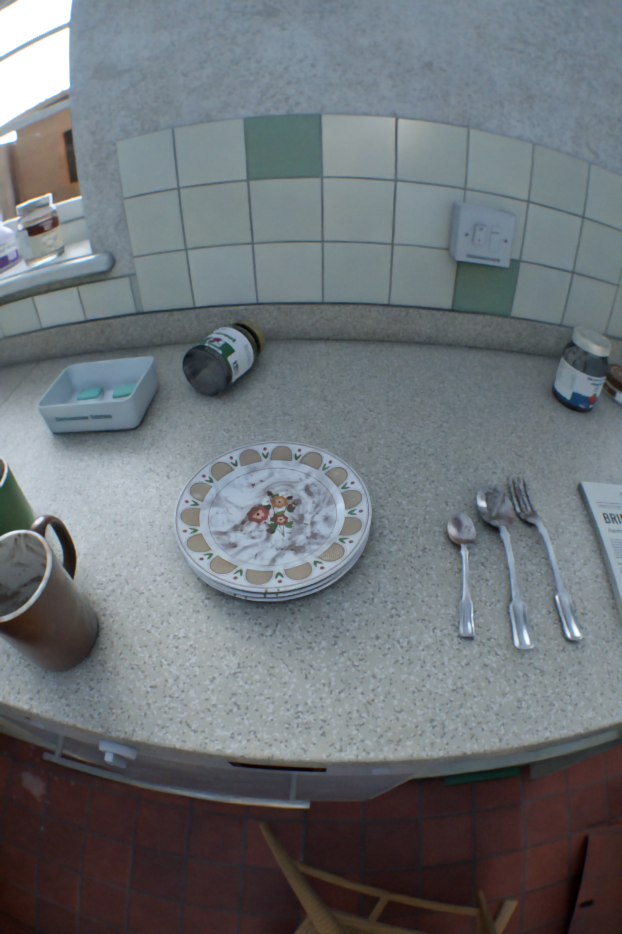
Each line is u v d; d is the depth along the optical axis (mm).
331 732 279
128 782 401
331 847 833
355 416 527
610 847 557
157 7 253
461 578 365
